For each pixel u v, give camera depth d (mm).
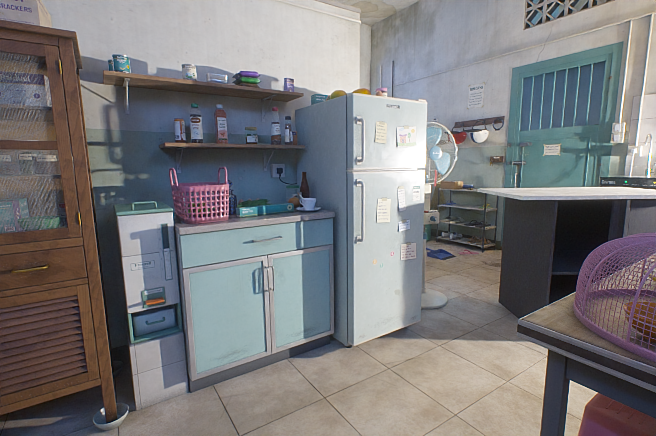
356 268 1813
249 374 1741
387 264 1935
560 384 651
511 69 3811
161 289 1502
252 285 1661
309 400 1542
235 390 1618
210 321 1569
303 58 2202
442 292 2802
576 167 3383
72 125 1217
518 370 1740
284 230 1714
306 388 1625
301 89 2220
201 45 1862
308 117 2033
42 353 1252
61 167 1214
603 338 589
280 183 2219
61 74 1184
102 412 1439
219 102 1950
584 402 1503
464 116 4350
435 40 4604
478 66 4130
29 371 1237
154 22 1730
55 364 1277
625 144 3049
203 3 1843
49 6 1507
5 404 1209
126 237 1408
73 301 1289
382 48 5444
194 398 1567
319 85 2289
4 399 1205
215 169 1983
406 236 1992
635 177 2590
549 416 674
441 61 4557
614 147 3116
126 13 1662
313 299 1869
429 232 4686
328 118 1860
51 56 1164
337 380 1682
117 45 1658
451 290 2846
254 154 2100
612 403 781
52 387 1278
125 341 1833
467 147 4356
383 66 5464
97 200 1689
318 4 2214
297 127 2156
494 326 2210
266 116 2113
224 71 1944
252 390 1617
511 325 2220
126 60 1533
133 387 1499
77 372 1318
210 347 1583
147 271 1467
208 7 1859
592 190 2161
